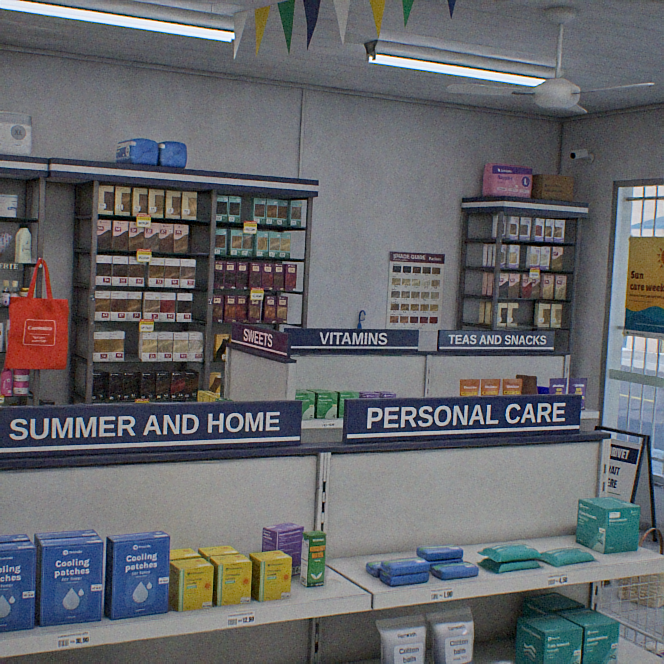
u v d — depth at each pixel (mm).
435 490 2694
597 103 7166
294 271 6562
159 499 2355
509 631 2846
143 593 2102
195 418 2380
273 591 2237
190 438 2379
